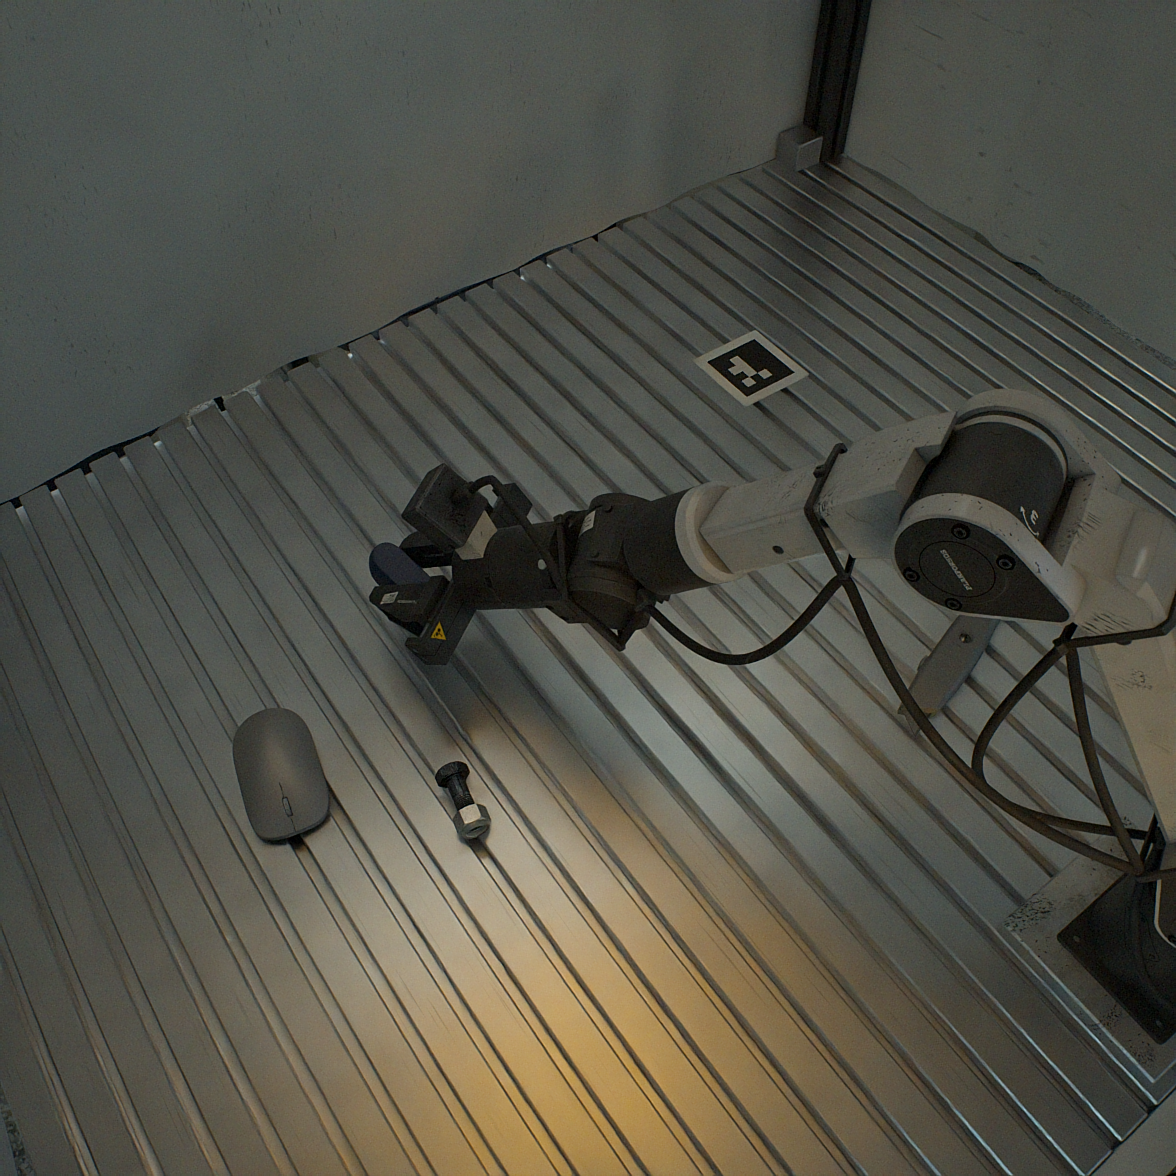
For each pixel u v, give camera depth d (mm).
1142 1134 620
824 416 992
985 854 730
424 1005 678
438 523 689
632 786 768
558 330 1073
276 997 682
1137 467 946
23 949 702
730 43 1102
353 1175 628
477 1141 639
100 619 868
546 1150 635
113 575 896
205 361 990
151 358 951
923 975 681
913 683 796
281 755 755
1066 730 787
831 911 709
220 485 955
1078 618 468
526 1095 644
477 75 947
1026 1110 629
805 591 870
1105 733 784
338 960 696
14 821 760
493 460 976
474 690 834
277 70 833
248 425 1001
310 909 717
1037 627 843
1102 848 712
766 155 1248
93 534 924
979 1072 655
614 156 1114
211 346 980
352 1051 672
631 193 1167
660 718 802
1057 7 946
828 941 697
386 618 862
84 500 949
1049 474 462
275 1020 684
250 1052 661
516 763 781
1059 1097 633
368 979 688
